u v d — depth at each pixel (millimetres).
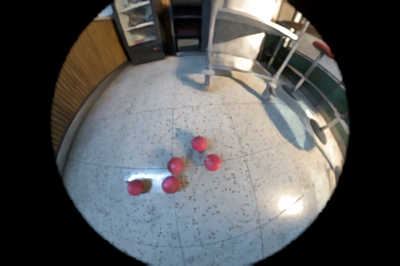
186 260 122
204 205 281
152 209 253
